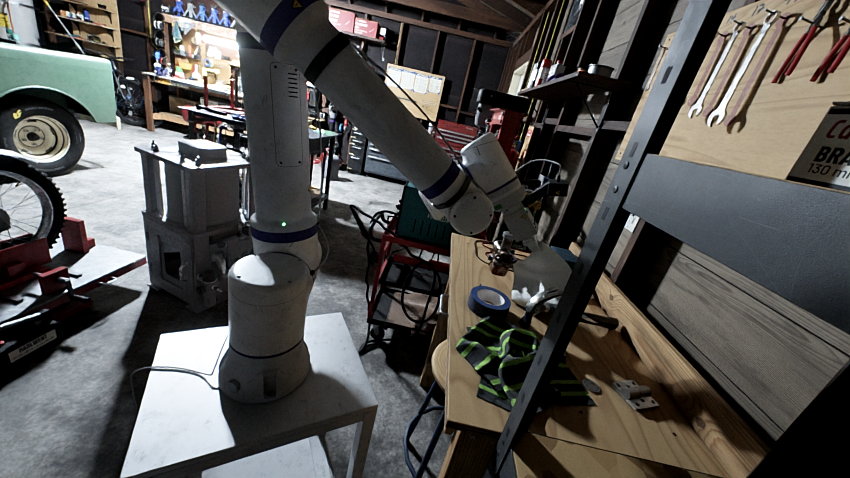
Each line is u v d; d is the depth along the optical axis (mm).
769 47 707
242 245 1876
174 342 790
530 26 3954
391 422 1461
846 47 532
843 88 553
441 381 973
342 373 814
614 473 492
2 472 1013
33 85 2654
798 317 630
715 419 627
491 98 2799
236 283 615
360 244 3097
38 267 1596
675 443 621
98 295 1776
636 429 632
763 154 665
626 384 737
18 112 2625
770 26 690
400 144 605
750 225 207
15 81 2542
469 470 642
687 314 881
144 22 5563
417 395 1628
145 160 1660
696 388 680
